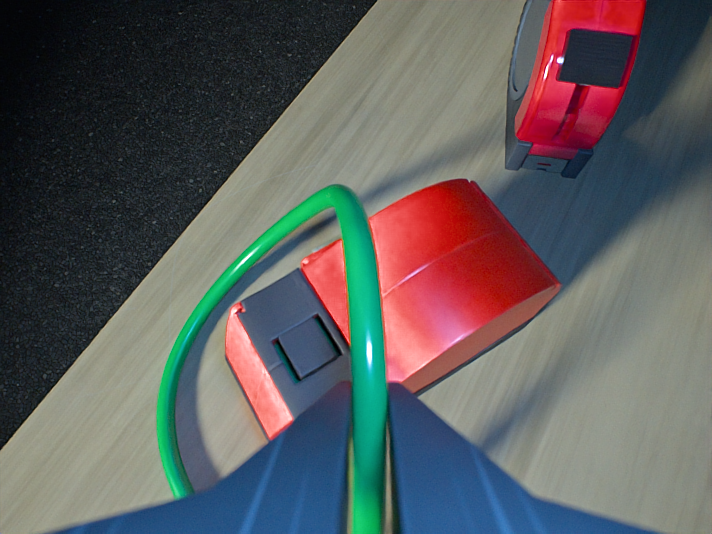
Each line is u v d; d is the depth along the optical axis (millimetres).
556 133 244
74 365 215
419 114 278
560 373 218
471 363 219
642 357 222
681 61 300
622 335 226
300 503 63
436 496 64
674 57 302
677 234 249
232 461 200
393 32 305
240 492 65
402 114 278
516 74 268
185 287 231
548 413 211
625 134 276
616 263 242
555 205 255
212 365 216
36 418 205
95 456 200
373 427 97
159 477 197
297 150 266
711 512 196
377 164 263
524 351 222
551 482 199
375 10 313
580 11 213
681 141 274
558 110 228
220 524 59
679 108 285
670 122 280
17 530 188
